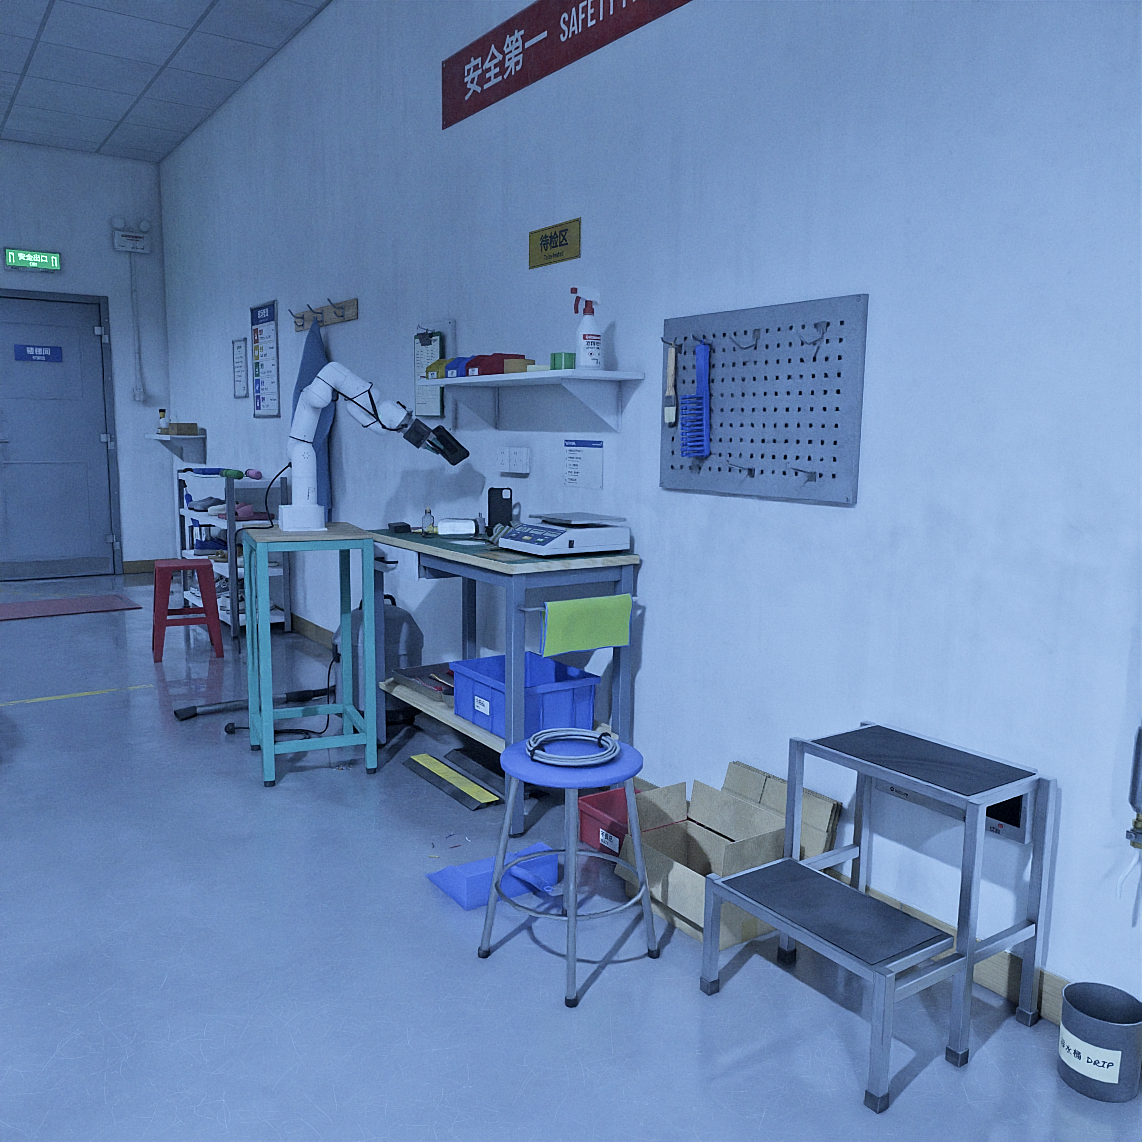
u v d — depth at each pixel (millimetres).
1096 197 1762
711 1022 1929
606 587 3071
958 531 2040
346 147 4472
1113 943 1835
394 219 4118
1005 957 2012
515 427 3446
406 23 3901
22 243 6902
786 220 2361
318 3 4517
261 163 5441
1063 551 1859
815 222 2289
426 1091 1718
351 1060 1799
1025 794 1930
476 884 2366
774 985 2061
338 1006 1966
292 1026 1898
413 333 4049
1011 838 1962
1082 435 1814
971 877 1750
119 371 7353
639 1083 1746
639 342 2850
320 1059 1801
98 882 2482
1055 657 1887
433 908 2371
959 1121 1660
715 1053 1833
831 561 2323
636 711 2990
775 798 2487
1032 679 1929
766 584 2503
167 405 7571
